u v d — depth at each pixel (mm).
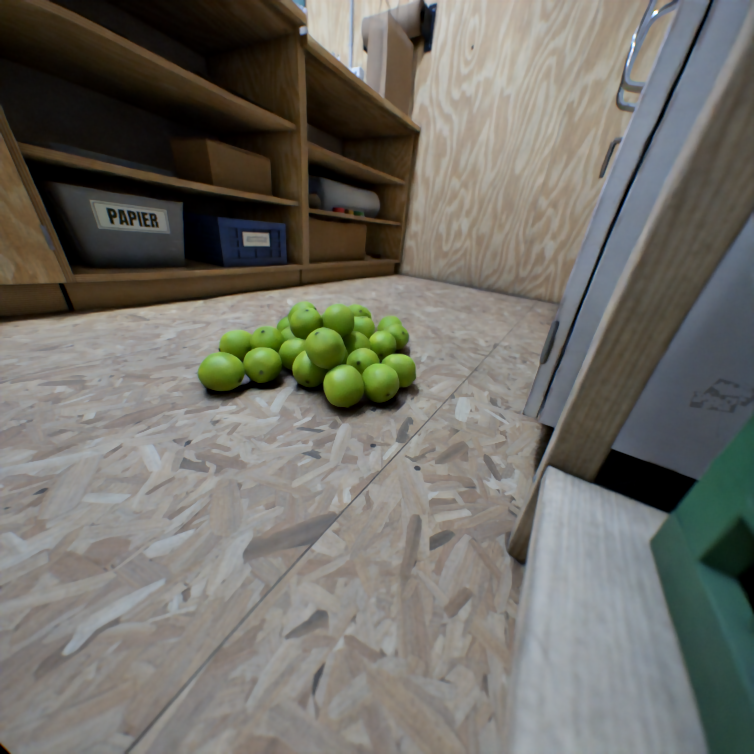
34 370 508
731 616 123
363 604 238
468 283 1864
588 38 1291
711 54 218
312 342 465
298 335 581
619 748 108
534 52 1380
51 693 188
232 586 241
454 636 225
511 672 131
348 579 253
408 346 787
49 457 345
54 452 352
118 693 189
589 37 1283
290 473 354
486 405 546
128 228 858
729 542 132
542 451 438
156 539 269
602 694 119
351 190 1643
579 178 1421
